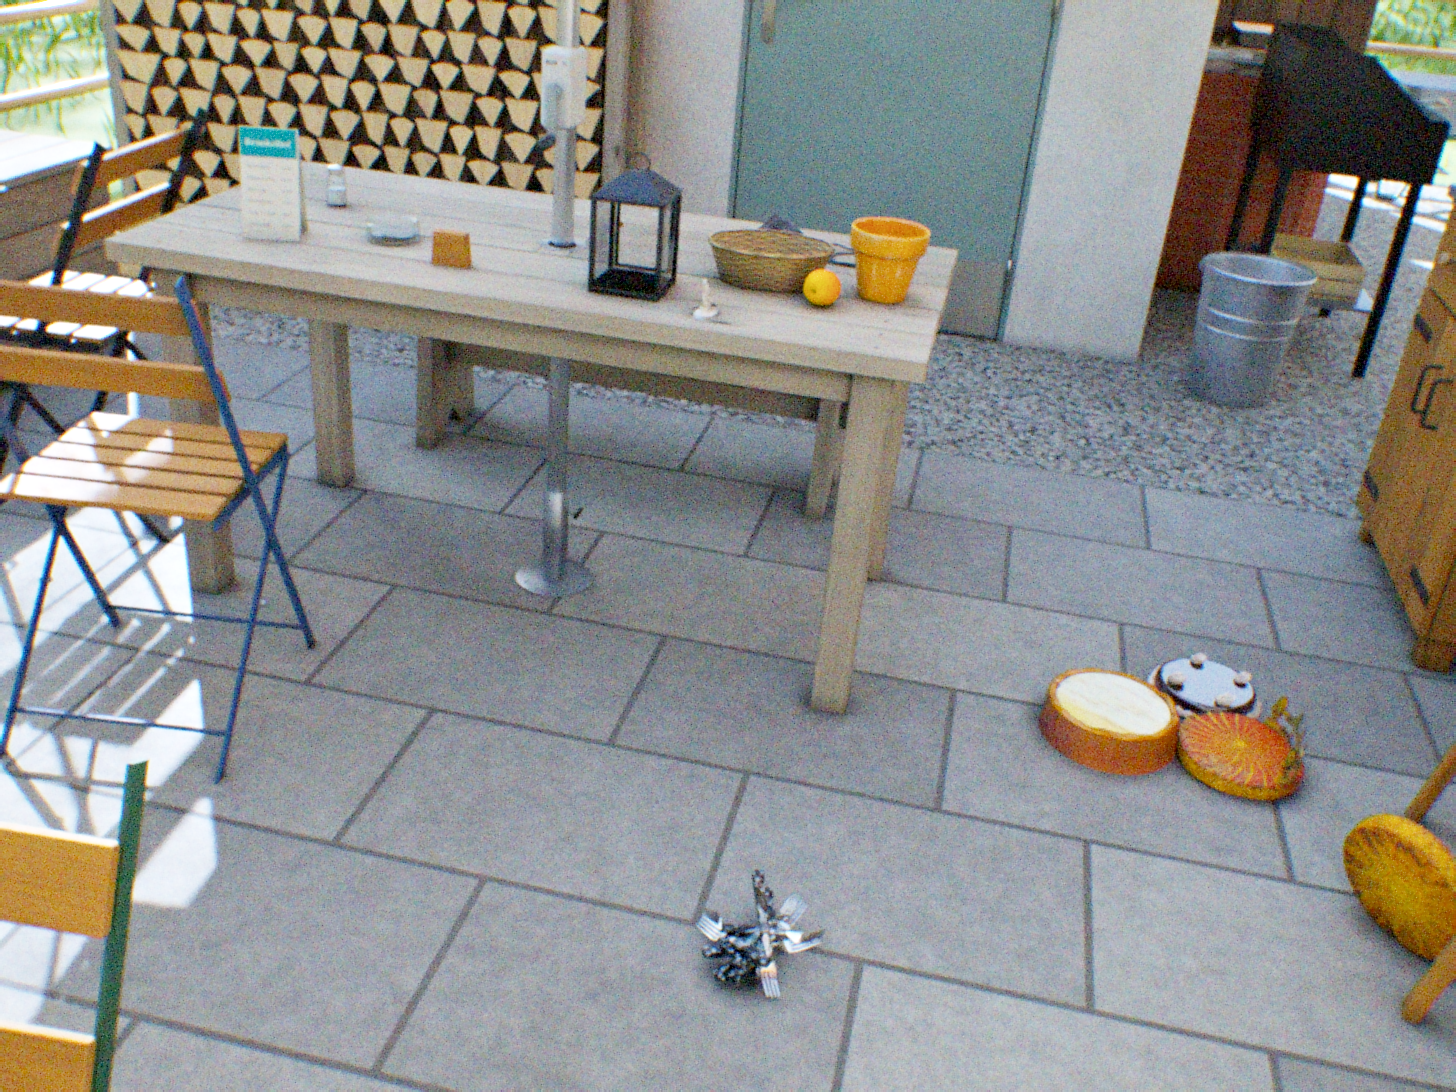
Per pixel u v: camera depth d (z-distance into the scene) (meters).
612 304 2.383
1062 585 3.186
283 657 2.669
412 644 2.746
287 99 4.565
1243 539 3.482
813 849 2.289
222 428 2.492
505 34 4.313
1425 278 5.956
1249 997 2.067
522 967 2.005
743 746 2.530
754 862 2.249
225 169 4.726
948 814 2.400
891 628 2.951
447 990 1.955
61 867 0.981
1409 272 6.026
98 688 2.531
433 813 2.294
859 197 4.612
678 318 2.344
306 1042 1.855
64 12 5.463
